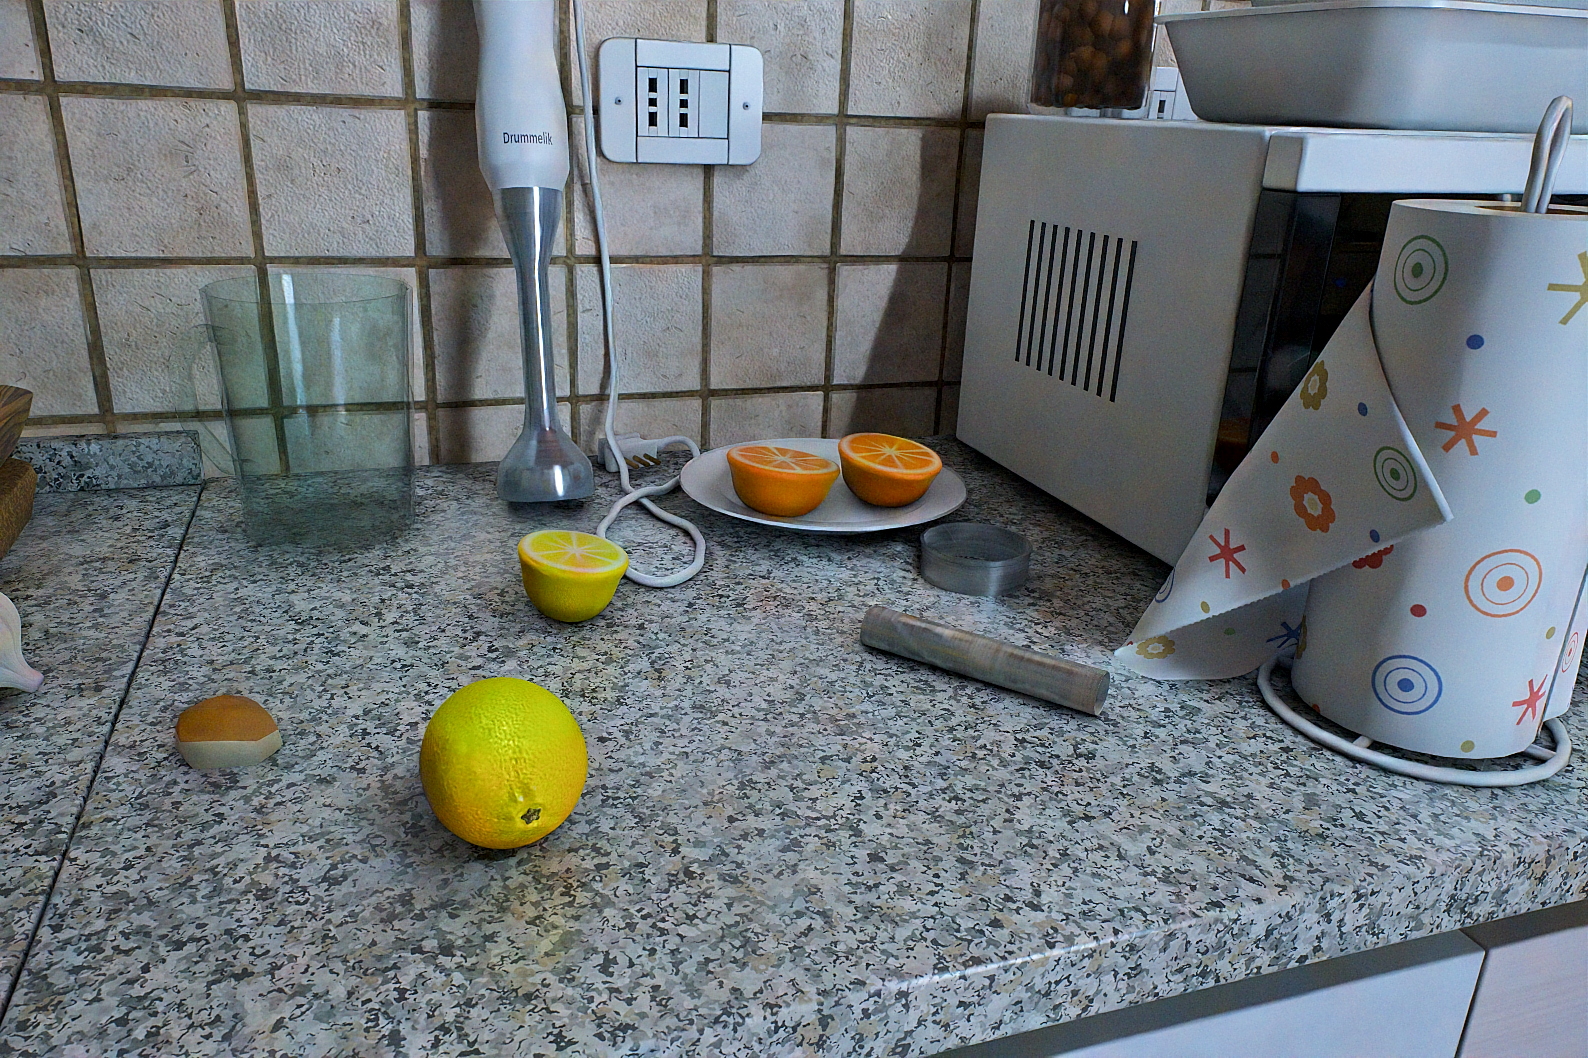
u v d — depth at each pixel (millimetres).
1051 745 521
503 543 724
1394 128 642
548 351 769
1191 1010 470
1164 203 676
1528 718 515
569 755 421
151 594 634
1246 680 588
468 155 807
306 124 769
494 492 814
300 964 375
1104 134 725
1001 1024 399
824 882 423
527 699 423
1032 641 621
